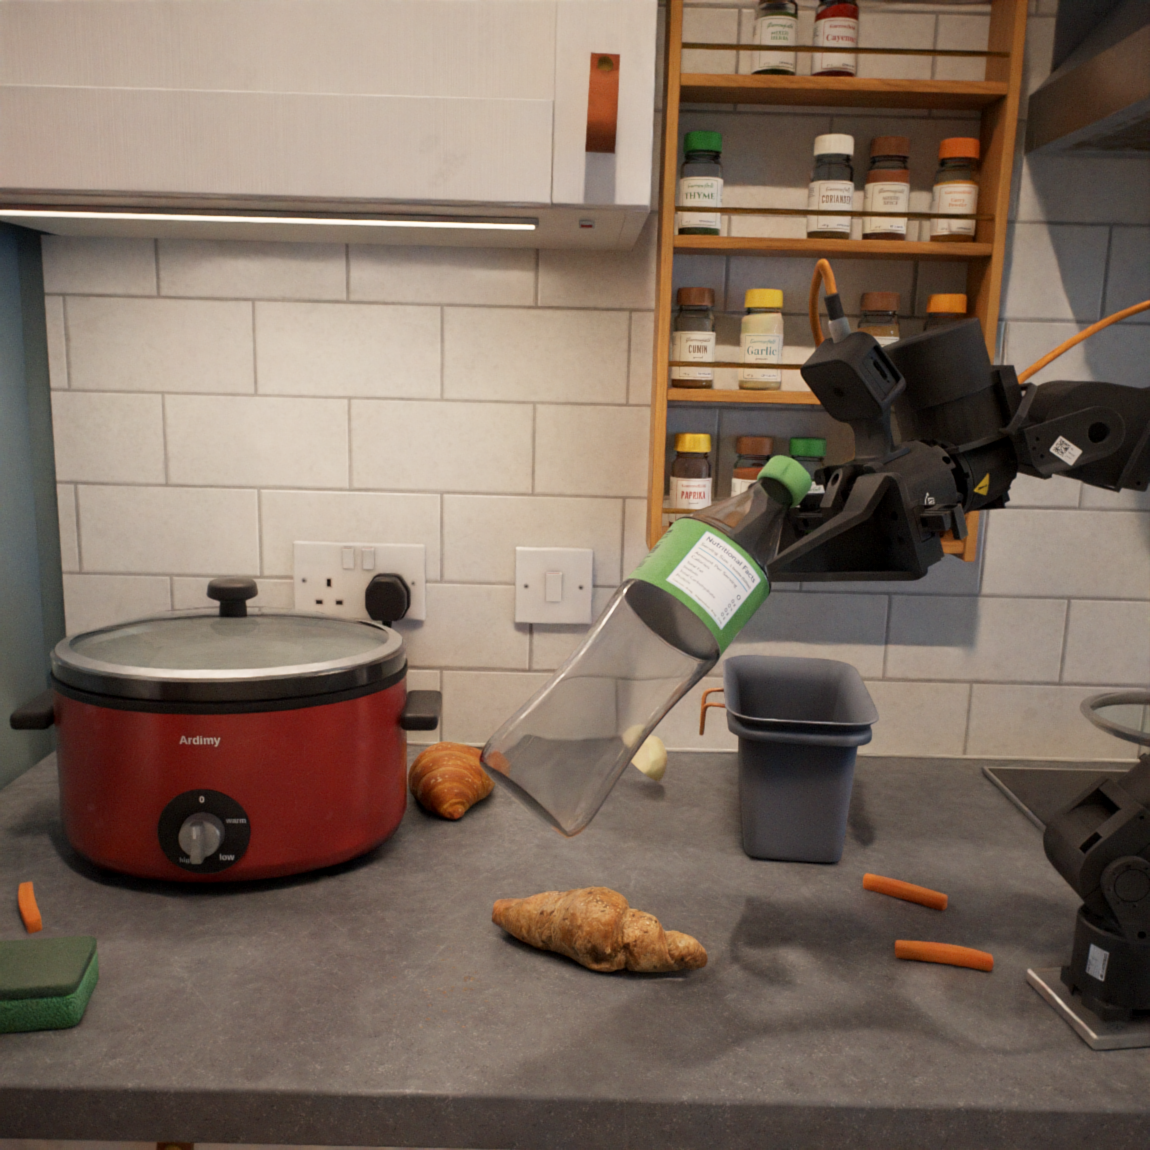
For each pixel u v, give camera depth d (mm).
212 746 862
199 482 1204
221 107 828
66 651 912
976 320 666
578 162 835
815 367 653
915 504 595
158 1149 705
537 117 829
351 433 1194
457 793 1054
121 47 828
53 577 1232
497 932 850
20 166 835
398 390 1186
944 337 656
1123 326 1174
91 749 882
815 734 937
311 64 830
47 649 1248
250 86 833
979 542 1218
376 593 1191
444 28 826
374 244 1157
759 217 1152
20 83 833
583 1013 747
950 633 1237
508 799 1110
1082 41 1115
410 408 1189
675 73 1058
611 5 814
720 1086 675
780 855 981
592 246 1122
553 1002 759
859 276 1164
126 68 831
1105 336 1176
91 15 824
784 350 1178
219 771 867
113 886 907
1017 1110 664
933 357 659
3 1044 698
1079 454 659
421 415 1191
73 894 892
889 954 834
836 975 803
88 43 827
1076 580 1226
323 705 888
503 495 1207
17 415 1175
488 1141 667
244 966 794
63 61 830
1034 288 1166
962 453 669
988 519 1213
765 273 1163
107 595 1228
